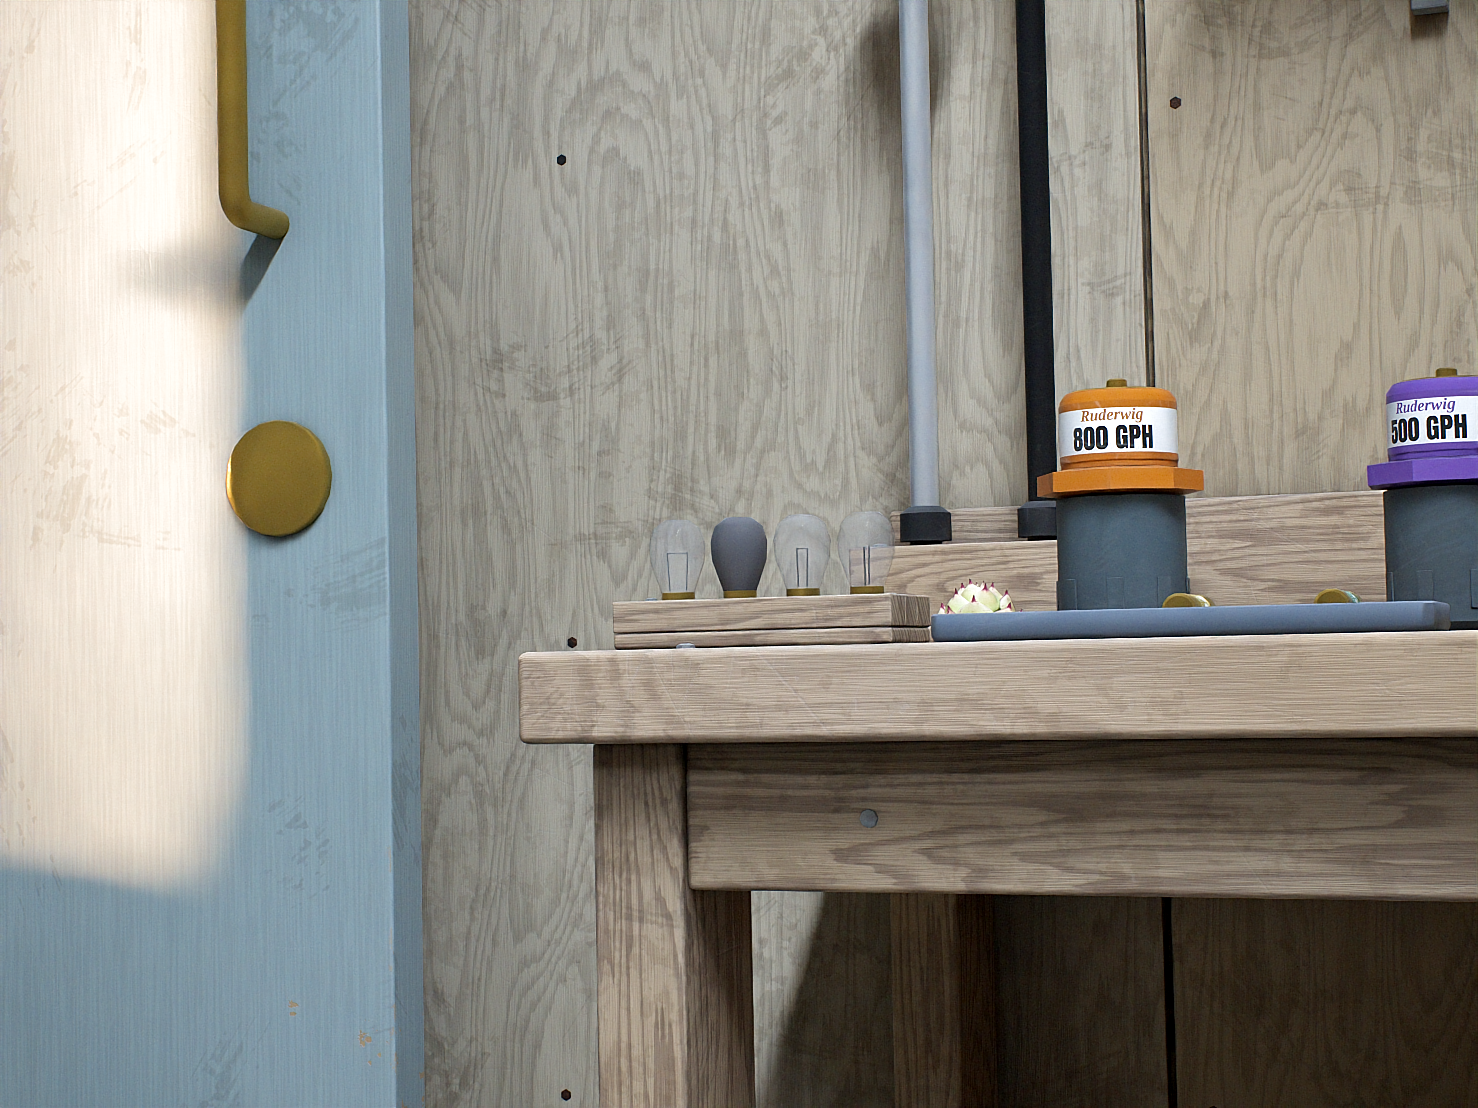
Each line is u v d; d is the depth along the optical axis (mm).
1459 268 1413
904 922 1408
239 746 1343
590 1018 1586
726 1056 1049
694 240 1581
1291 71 1451
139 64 1380
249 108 1355
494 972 1612
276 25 1352
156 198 1373
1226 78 1464
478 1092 1613
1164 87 1477
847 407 1540
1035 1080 1482
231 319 1354
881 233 1536
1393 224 1427
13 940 1386
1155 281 1474
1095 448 1159
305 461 1327
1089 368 1487
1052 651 926
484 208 1635
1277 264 1449
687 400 1579
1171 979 1468
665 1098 1007
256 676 1341
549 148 1620
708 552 1570
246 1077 1333
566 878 1596
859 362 1538
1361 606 943
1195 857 939
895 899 1411
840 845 989
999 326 1507
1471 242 1411
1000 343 1507
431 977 1628
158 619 1363
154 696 1362
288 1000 1326
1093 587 1154
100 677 1374
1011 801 965
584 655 995
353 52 1335
